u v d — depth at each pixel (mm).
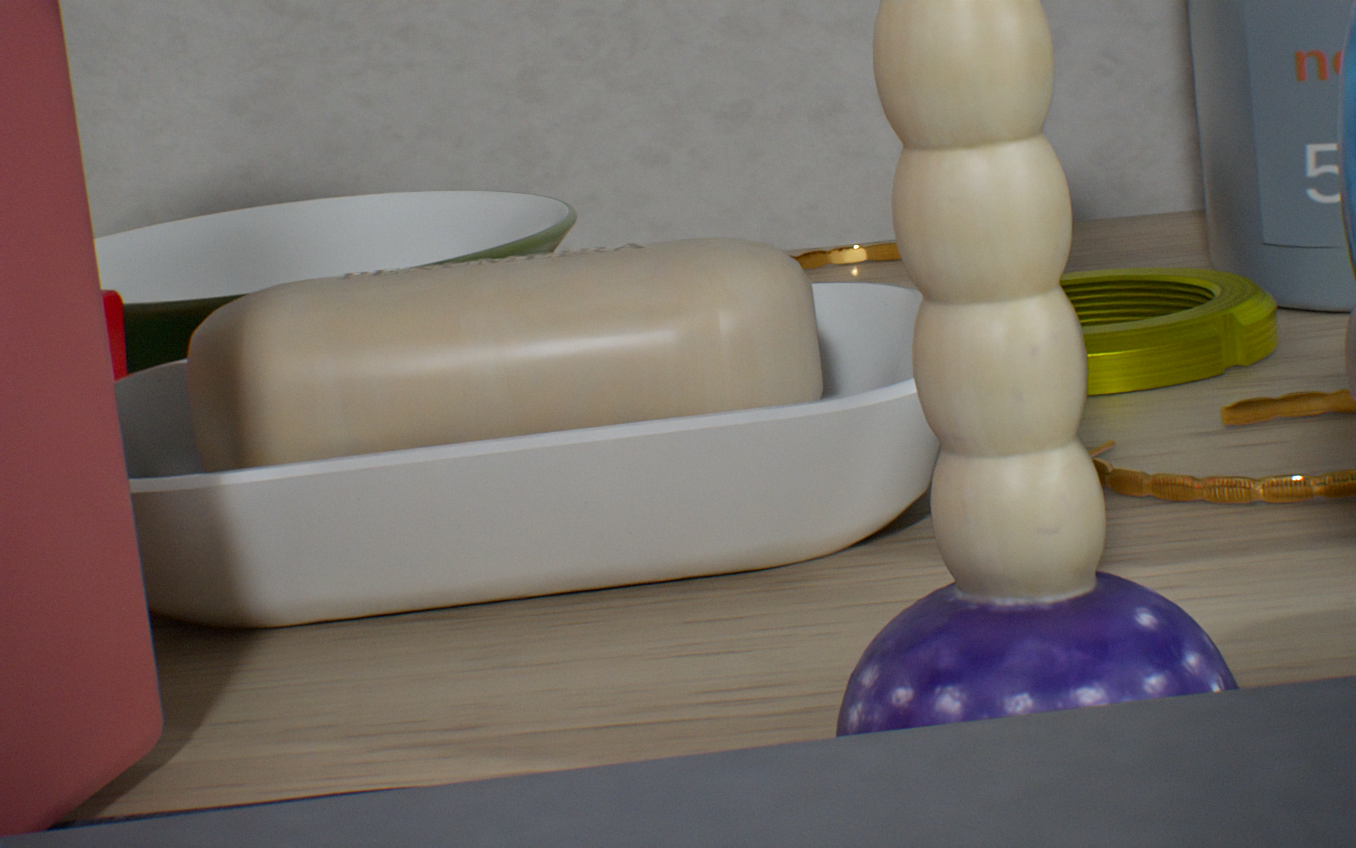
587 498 389
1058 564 303
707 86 647
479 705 358
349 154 653
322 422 402
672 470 388
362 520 387
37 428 322
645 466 387
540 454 385
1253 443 440
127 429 446
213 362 408
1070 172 646
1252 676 338
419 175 653
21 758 315
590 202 652
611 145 650
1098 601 305
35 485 321
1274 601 364
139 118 654
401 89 650
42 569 322
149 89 653
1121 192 646
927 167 299
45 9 329
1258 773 200
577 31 646
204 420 411
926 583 388
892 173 648
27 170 324
